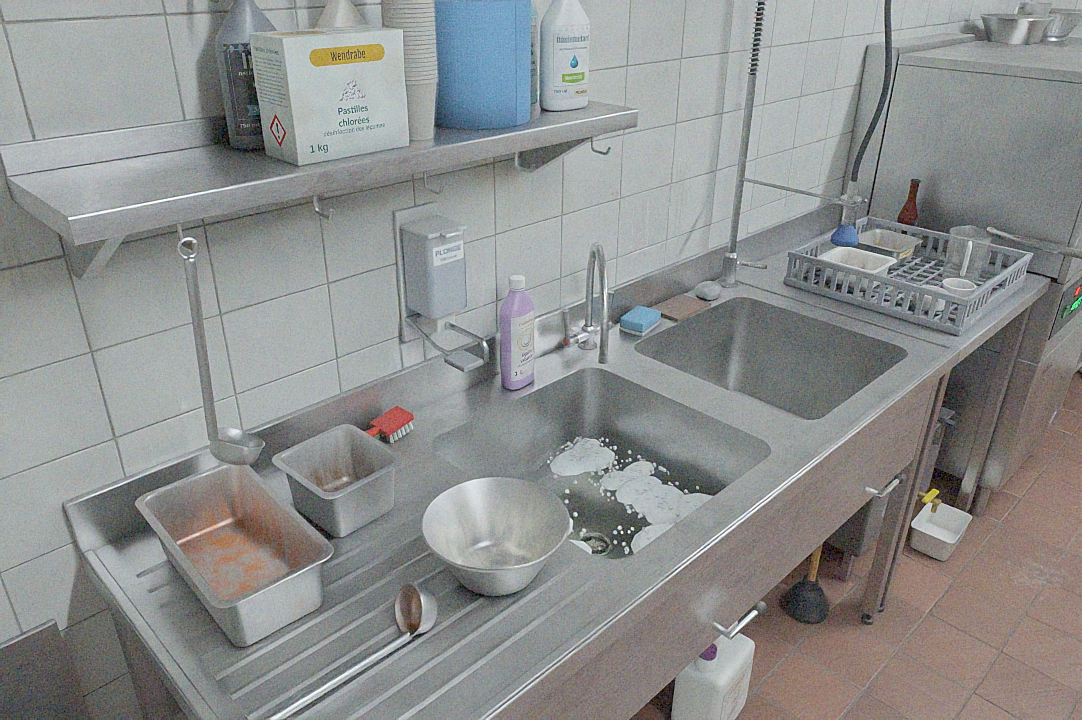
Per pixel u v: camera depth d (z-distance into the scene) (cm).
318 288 146.9
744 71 218.1
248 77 116.5
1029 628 239.3
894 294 215.1
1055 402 298.6
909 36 280.7
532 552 130.5
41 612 130.3
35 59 105.2
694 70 202.8
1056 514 287.7
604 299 164.0
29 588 127.7
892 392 179.1
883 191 271.8
